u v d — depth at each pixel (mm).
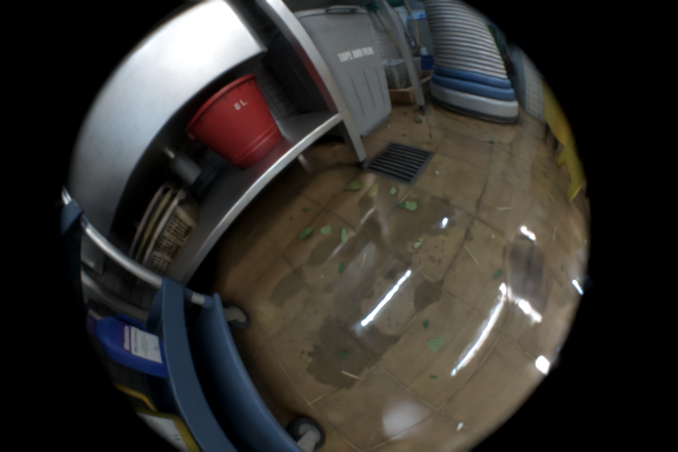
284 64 427
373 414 166
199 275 709
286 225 572
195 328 306
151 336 146
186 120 296
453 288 249
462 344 179
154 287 344
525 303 124
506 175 270
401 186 441
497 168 297
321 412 201
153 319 222
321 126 378
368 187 496
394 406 163
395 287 312
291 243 514
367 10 440
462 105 434
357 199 490
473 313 199
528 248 167
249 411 138
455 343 188
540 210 161
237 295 500
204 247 333
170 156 334
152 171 340
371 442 110
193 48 105
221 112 279
